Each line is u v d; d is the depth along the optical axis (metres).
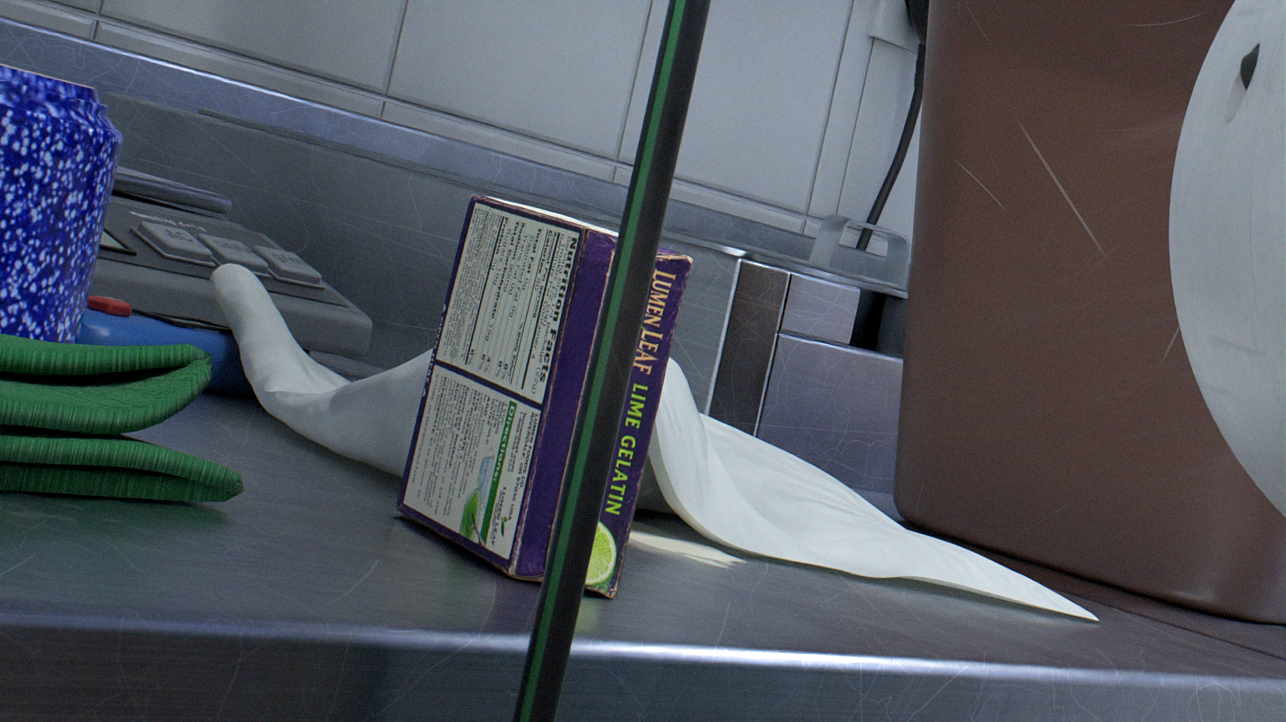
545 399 0.713
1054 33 1.154
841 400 1.294
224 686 0.556
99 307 0.938
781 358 1.252
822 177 1.997
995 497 1.154
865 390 1.309
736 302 1.220
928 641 0.806
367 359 1.291
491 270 0.760
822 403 1.282
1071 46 1.151
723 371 1.219
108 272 1.061
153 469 0.673
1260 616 1.138
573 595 0.601
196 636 0.549
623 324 0.603
